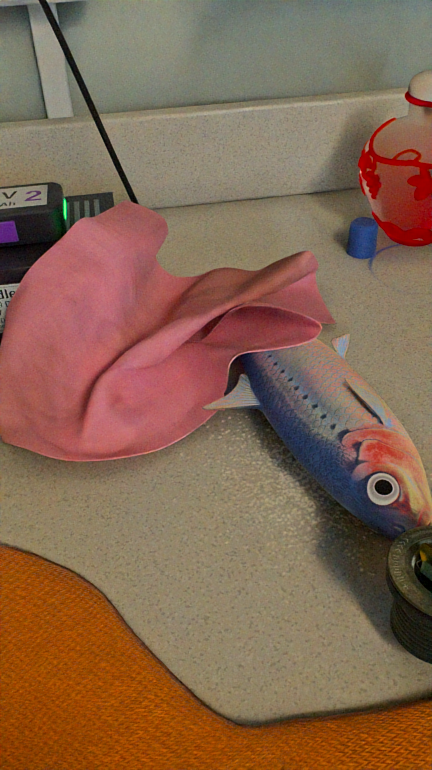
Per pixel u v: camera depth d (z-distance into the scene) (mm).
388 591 266
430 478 309
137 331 394
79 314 357
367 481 264
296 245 476
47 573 268
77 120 477
